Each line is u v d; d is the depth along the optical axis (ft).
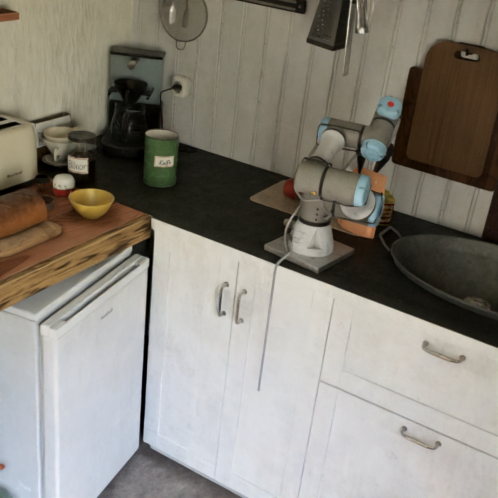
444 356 6.063
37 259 6.333
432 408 6.428
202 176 8.427
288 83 8.311
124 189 7.862
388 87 7.723
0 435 6.999
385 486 7.007
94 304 6.694
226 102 8.818
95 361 7.005
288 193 7.978
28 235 6.588
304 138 8.434
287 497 7.696
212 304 7.379
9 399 6.754
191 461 8.294
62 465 6.939
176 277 7.511
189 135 9.265
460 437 6.368
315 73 8.096
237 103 8.755
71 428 6.911
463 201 7.709
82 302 6.636
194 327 7.613
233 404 7.654
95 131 9.212
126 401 7.917
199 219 7.396
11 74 7.810
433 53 7.254
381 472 6.976
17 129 7.320
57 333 6.228
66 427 6.814
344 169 6.490
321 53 7.981
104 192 7.302
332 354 6.781
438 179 7.772
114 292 6.996
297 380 7.135
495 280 7.462
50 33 8.083
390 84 7.701
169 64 9.063
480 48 7.008
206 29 8.627
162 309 7.730
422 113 7.524
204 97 8.958
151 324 7.891
